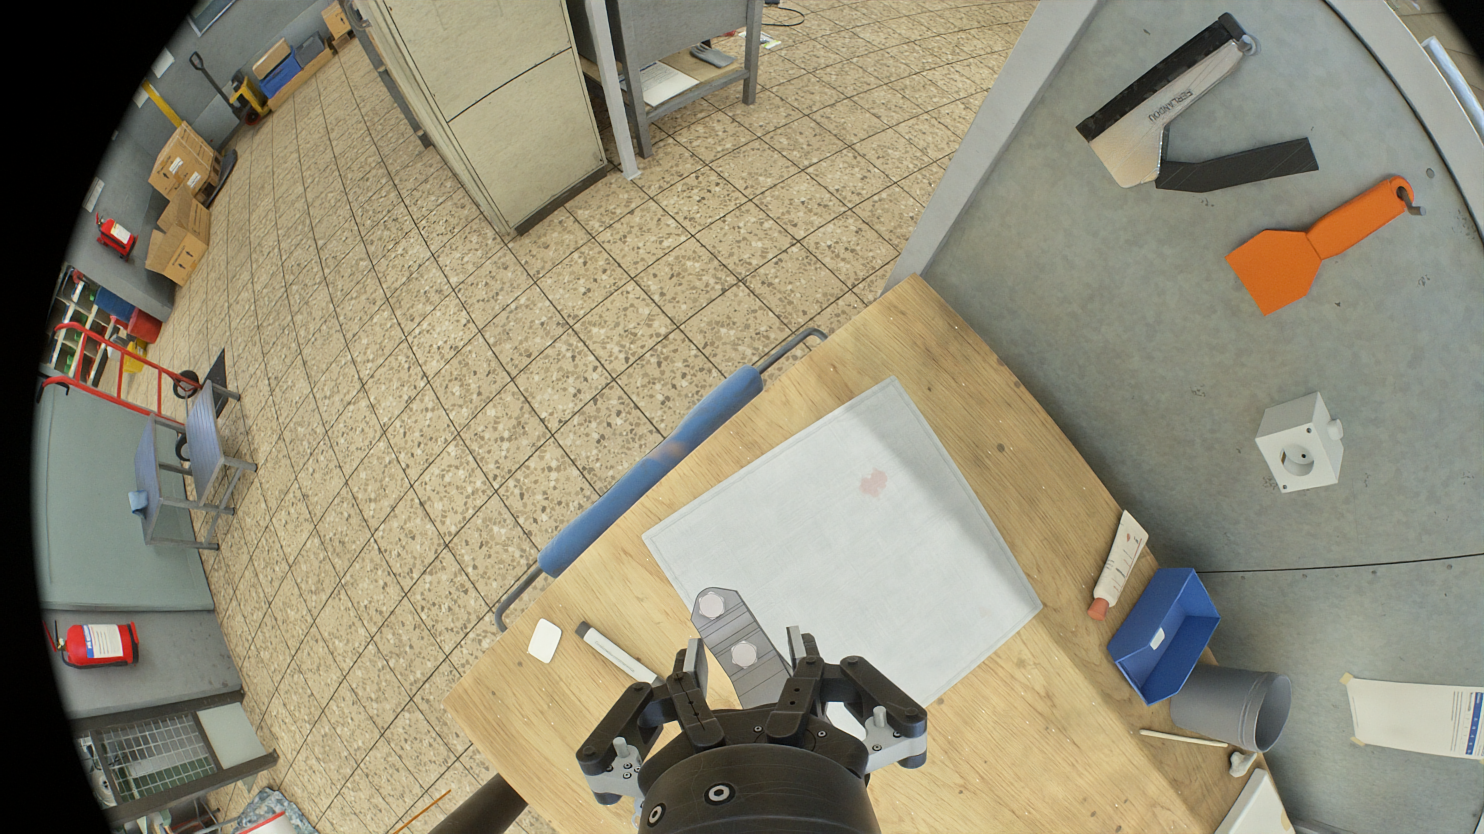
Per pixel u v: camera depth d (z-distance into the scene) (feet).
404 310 4.190
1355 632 1.090
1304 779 1.754
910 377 1.837
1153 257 1.149
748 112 5.192
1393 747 0.932
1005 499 1.823
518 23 2.163
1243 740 1.320
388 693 3.587
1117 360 1.575
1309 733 1.580
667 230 4.774
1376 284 0.547
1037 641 1.762
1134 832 1.702
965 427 1.840
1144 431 1.691
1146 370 1.486
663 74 4.348
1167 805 1.747
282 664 3.256
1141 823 1.713
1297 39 0.319
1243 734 1.322
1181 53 0.560
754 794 0.346
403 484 3.965
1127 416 1.722
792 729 0.514
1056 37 0.778
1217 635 2.008
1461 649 0.526
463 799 3.554
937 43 6.059
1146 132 0.797
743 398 2.049
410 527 3.922
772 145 5.141
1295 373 0.942
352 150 4.275
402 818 3.316
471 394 4.219
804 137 5.228
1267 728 1.382
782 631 1.631
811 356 1.792
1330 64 0.295
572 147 3.949
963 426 1.840
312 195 4.062
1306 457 0.977
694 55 4.478
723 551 1.643
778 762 0.392
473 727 1.400
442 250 4.355
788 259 4.911
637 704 0.610
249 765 2.349
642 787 0.462
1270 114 0.531
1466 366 0.364
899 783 1.607
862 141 5.342
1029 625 1.766
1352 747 1.248
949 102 5.748
